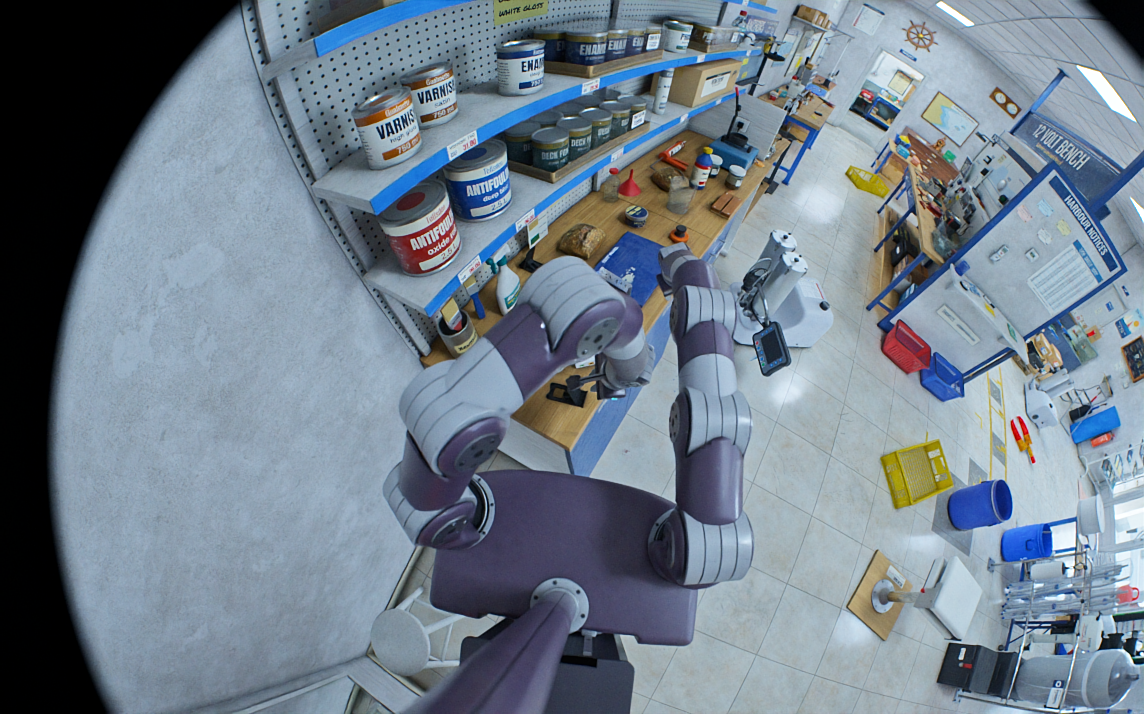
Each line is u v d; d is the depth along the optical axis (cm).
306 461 66.4
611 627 49.8
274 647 60.4
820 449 221.8
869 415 240.2
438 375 28.6
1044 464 297.6
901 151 327.4
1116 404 274.8
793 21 155.2
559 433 99.9
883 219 355.9
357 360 72.6
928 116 345.1
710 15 90.0
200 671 25.7
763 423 218.5
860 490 219.2
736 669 170.9
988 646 205.1
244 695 42.1
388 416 96.3
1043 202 102.9
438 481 32.1
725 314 45.7
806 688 173.3
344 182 33.0
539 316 29.8
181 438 25.3
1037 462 292.9
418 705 8.1
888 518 217.8
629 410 203.5
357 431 84.0
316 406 64.1
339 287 55.4
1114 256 82.8
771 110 141.2
